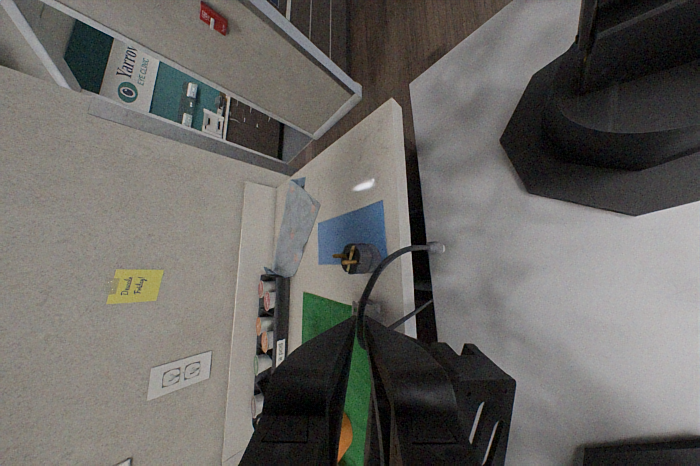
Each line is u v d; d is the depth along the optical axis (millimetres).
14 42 1235
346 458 285
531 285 217
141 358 409
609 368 172
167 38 1250
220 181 562
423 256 1093
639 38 106
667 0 92
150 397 408
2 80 332
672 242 155
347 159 364
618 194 173
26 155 341
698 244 147
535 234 219
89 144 395
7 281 314
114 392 377
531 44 239
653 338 157
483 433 89
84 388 353
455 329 272
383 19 1661
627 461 155
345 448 262
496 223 249
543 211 216
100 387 366
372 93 1669
